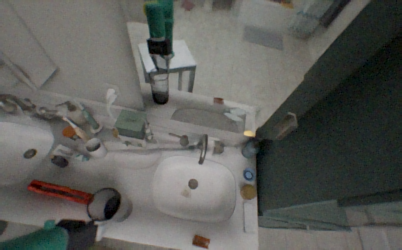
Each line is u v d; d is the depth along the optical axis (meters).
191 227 0.734
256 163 0.963
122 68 0.659
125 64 0.639
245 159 0.940
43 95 0.868
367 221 0.733
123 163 0.830
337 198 0.431
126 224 0.705
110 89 0.759
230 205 0.881
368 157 0.377
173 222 0.733
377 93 0.386
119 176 0.797
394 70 0.362
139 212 0.734
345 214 0.830
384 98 0.370
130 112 0.769
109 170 0.804
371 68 0.412
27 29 0.562
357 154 0.403
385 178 0.338
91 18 0.506
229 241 0.728
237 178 0.877
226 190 0.969
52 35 0.577
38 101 0.927
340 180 0.433
